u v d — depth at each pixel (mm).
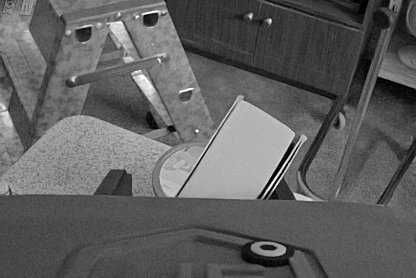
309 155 1707
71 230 86
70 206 99
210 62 2225
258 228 93
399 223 103
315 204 111
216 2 2011
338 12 1925
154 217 95
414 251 89
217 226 93
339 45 1943
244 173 160
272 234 91
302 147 1917
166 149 779
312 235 92
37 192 682
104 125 797
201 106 1285
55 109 1039
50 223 89
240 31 2052
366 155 1934
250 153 160
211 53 2224
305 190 1594
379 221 103
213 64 2218
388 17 1110
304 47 1998
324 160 1883
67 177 709
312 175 1818
